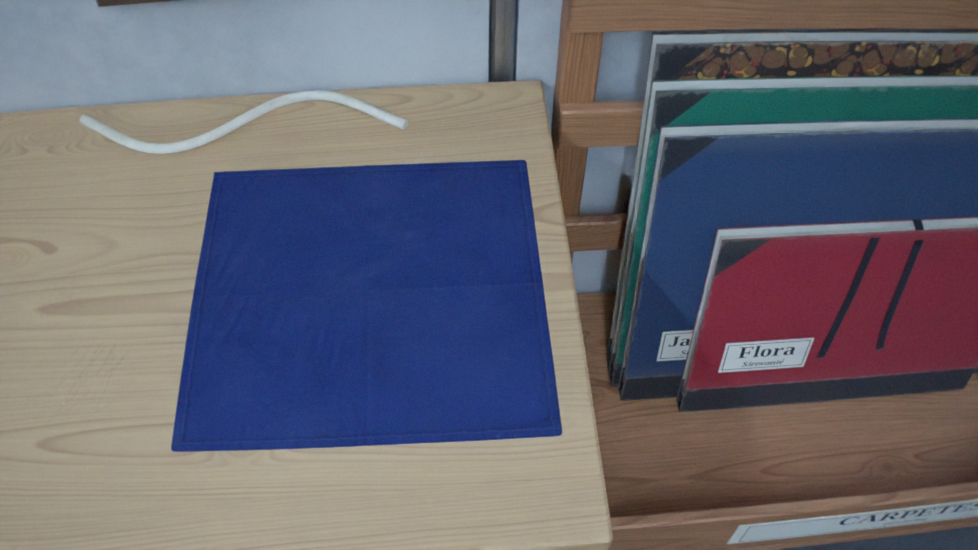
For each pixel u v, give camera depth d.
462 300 0.846
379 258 0.874
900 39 0.942
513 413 0.778
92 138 0.971
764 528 1.086
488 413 0.778
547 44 0.990
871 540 1.495
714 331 1.140
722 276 1.069
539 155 0.955
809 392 1.252
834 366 1.213
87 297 0.848
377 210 0.909
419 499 0.734
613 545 1.095
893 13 0.899
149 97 1.010
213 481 0.741
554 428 0.770
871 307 1.129
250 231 0.894
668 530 1.065
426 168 0.942
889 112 0.962
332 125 0.980
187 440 0.762
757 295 1.097
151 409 0.779
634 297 1.147
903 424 1.252
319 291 0.852
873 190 1.015
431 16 0.948
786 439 1.241
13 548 0.703
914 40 0.943
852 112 0.960
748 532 1.093
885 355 1.204
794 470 1.213
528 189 0.926
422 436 0.766
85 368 0.803
